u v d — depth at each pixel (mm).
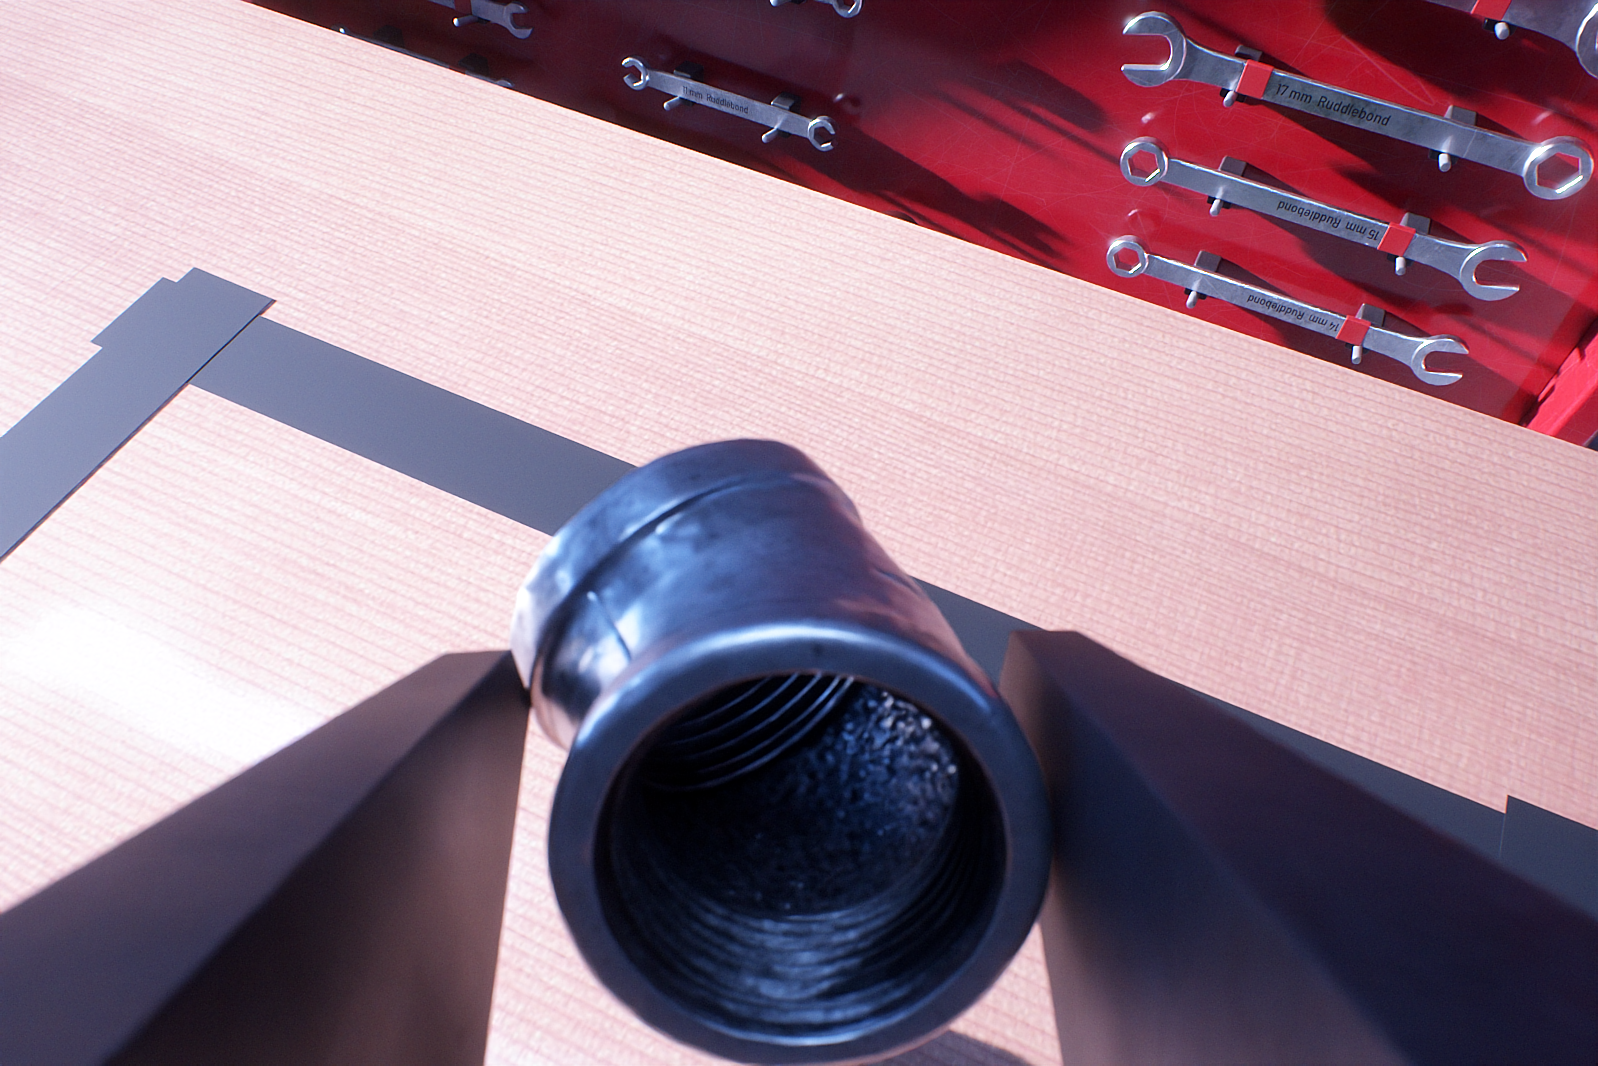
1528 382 665
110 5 470
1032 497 348
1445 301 654
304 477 344
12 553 326
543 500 342
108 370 364
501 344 375
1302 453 361
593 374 370
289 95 442
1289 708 312
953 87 691
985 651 319
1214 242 688
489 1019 99
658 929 102
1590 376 600
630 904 99
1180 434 364
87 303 380
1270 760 74
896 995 101
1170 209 686
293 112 436
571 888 94
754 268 398
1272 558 339
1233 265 692
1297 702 314
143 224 401
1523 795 301
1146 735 80
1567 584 337
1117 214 702
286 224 403
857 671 90
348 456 349
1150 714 85
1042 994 270
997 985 270
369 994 71
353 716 90
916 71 694
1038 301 394
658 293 390
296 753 81
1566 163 582
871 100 719
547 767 296
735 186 421
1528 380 664
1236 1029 58
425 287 388
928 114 710
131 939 54
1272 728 309
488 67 826
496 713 105
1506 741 309
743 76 746
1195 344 385
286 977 60
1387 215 636
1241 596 332
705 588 105
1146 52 632
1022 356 380
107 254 392
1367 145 616
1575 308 627
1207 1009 62
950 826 111
